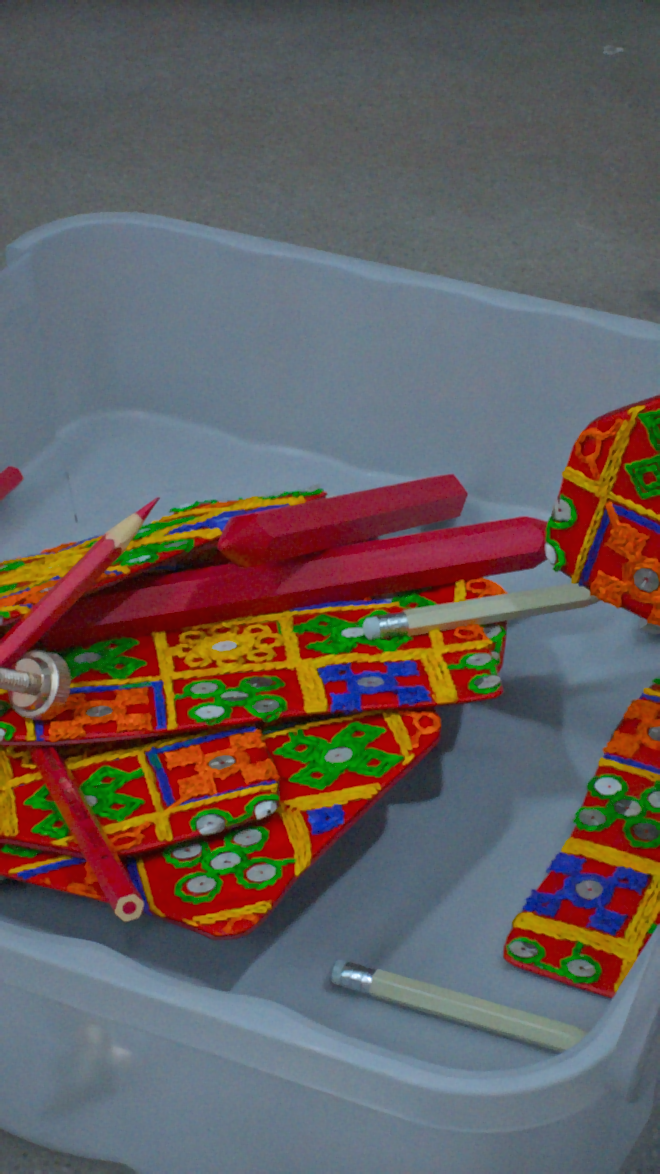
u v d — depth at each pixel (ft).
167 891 2.513
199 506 3.280
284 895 2.498
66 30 4.512
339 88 4.325
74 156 4.121
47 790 2.660
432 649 2.812
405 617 2.839
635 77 4.363
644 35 4.501
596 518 2.759
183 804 2.595
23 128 4.202
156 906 2.499
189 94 4.305
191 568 3.049
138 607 2.868
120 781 2.649
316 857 2.539
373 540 3.124
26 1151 2.450
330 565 2.922
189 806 2.586
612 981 2.597
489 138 4.176
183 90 4.318
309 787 2.632
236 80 4.349
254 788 2.600
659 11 4.583
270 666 2.796
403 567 2.940
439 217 3.959
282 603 2.917
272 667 2.796
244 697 2.734
